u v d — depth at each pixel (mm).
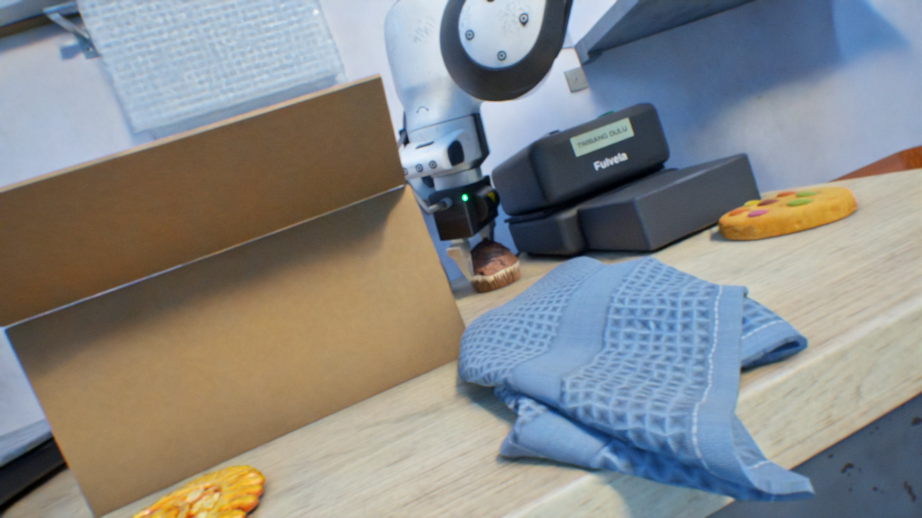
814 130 824
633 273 207
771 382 141
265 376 260
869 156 849
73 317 240
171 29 610
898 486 158
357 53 660
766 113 803
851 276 190
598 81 737
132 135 601
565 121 726
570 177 458
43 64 580
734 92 790
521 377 161
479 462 156
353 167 240
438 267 280
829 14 829
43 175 171
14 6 531
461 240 446
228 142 192
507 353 195
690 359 152
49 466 370
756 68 799
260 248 259
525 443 139
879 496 156
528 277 470
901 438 158
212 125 183
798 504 149
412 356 277
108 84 595
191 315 252
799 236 267
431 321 279
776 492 94
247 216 238
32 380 237
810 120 822
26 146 577
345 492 170
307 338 264
